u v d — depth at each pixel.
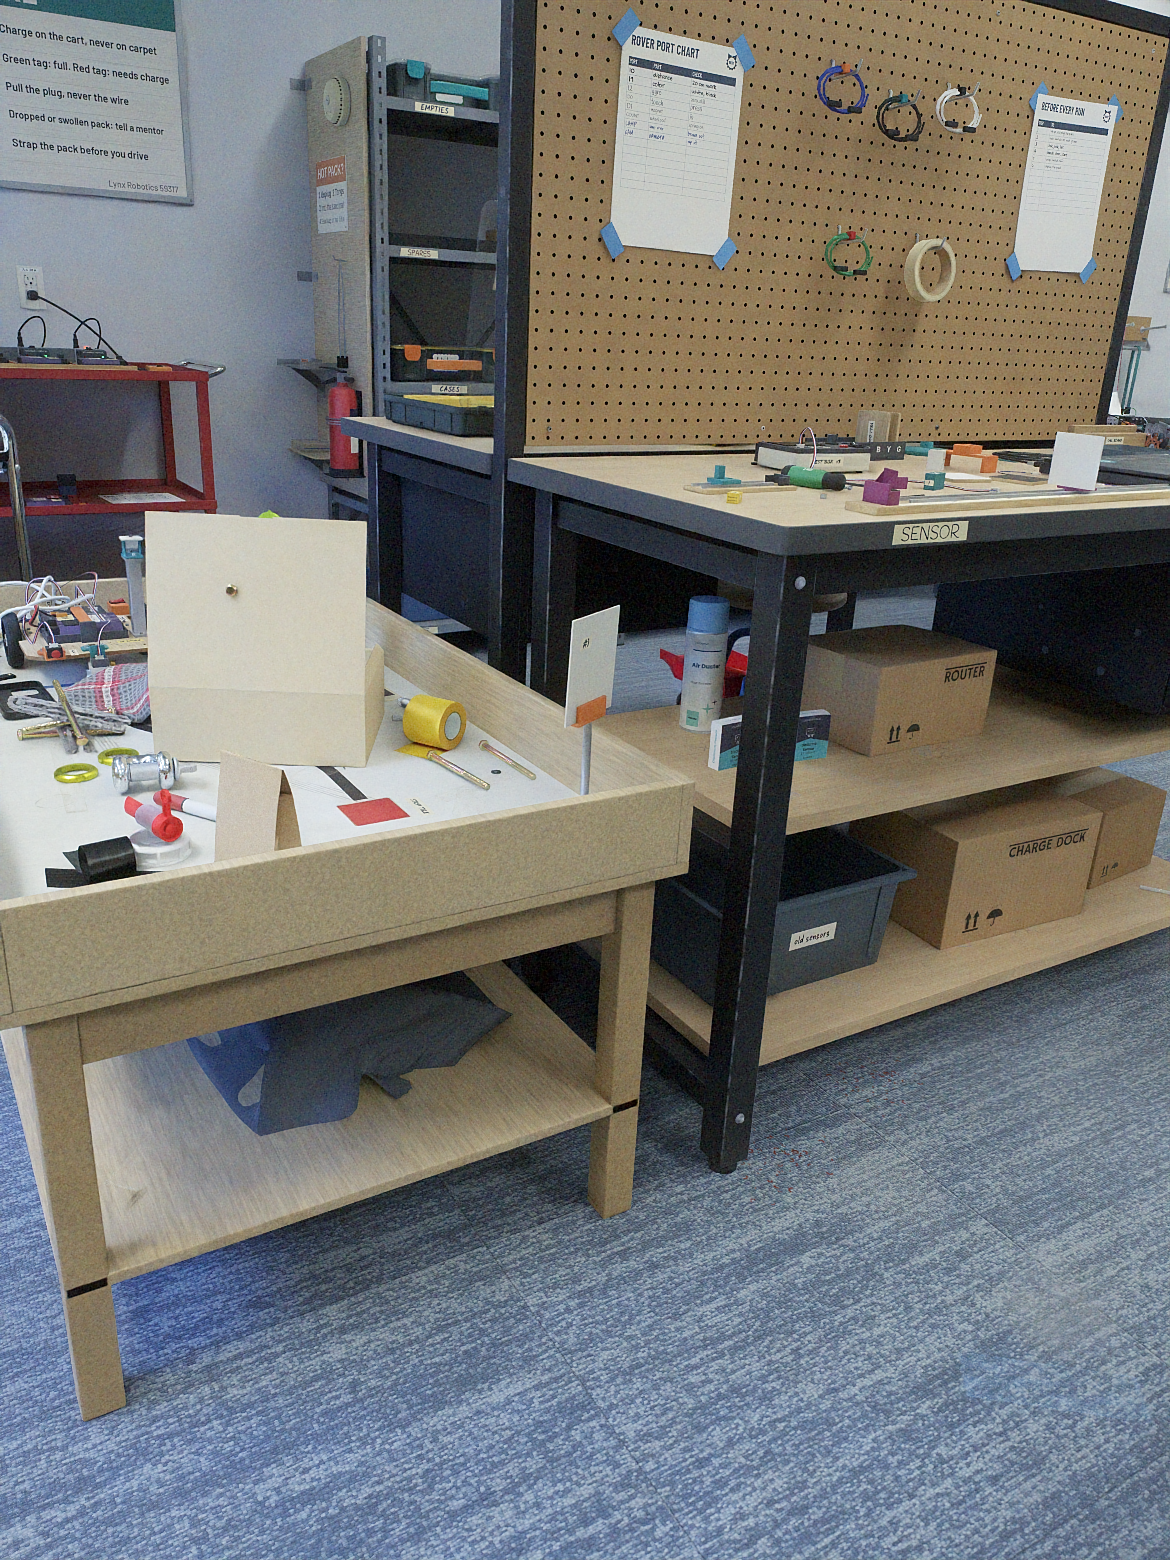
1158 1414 1.300
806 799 1.611
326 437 3.936
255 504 3.976
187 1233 1.245
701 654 1.807
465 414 2.015
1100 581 1.888
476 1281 1.437
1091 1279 1.484
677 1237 1.522
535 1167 1.636
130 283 3.566
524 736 1.644
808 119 1.841
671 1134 1.716
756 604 1.371
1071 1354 1.373
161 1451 1.206
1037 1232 1.559
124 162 3.448
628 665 4.077
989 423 2.262
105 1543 1.114
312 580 1.525
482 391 3.730
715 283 1.854
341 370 3.570
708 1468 1.215
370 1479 1.187
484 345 4.200
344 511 4.141
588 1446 1.233
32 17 3.225
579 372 1.786
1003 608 2.058
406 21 3.715
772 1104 1.793
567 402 1.792
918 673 1.777
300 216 3.747
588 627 1.281
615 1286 1.440
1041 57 2.033
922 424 2.175
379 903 1.174
